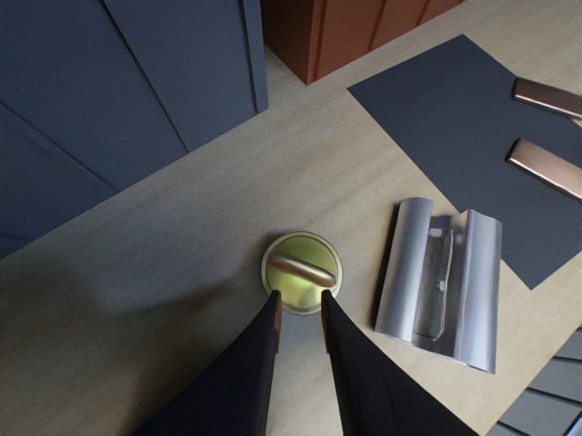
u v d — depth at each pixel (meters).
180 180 0.230
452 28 0.308
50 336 0.183
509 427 0.255
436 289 0.184
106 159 0.193
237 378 0.074
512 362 0.179
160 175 0.232
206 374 0.076
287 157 0.240
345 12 0.227
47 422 0.165
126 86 0.163
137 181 0.228
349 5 0.223
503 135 0.250
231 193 0.226
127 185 0.225
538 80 0.277
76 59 0.137
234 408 0.064
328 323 0.109
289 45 0.259
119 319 0.188
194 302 0.192
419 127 0.253
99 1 0.125
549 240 0.211
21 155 0.156
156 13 0.143
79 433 0.163
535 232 0.213
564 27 0.310
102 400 0.169
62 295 0.193
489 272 0.172
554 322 0.188
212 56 0.182
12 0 0.109
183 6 0.149
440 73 0.280
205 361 0.178
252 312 0.190
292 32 0.243
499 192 0.227
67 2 0.119
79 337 0.183
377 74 0.279
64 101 0.148
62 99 0.147
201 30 0.165
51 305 0.191
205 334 0.184
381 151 0.243
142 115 0.184
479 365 0.152
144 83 0.168
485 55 0.291
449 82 0.275
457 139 0.248
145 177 0.230
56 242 0.209
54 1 0.116
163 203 0.222
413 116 0.258
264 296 0.194
